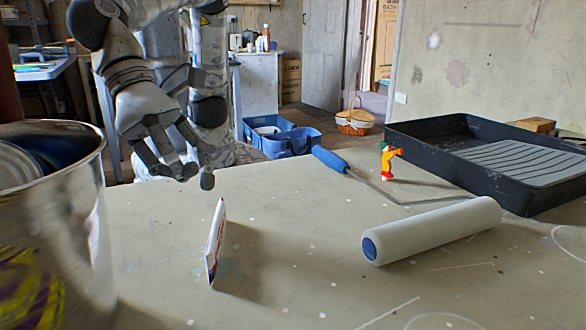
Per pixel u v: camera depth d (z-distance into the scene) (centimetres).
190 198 60.8
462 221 47.9
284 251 47.5
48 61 250.5
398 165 75.9
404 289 41.1
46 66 213.6
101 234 30.6
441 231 46.2
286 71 456.7
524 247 49.0
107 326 33.2
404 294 40.3
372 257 43.8
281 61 433.1
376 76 540.0
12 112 34.7
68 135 35.0
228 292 40.2
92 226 28.8
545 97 207.5
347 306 38.5
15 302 24.2
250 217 55.4
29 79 202.2
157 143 42.4
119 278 42.1
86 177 27.3
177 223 53.4
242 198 61.1
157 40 98.8
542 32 203.3
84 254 28.2
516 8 214.8
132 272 43.1
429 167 71.6
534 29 207.1
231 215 55.8
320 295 40.0
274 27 457.0
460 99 263.2
